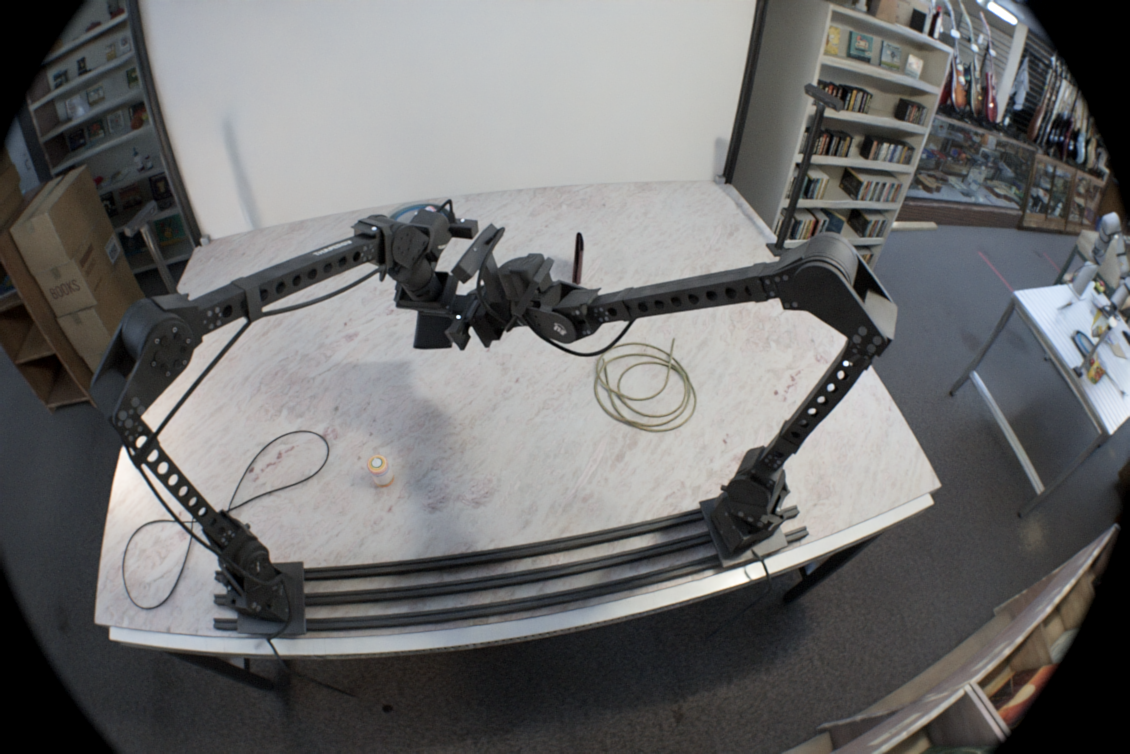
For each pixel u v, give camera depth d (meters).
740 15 1.315
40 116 1.651
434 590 0.810
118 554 0.772
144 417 1.014
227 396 1.077
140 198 2.510
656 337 1.247
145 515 0.847
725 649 1.516
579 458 1.021
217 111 1.195
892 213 2.163
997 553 1.644
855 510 0.938
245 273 1.378
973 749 0.589
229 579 0.661
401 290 0.900
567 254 1.448
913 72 1.633
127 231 1.010
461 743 1.289
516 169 1.622
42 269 1.478
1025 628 0.778
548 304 0.817
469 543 0.893
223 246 1.475
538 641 1.544
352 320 1.254
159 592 0.741
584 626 0.829
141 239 2.701
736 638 1.541
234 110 1.214
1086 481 1.832
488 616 0.802
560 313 0.788
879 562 1.696
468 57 1.306
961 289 2.947
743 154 2.153
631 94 1.492
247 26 1.040
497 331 0.913
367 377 1.136
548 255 1.443
